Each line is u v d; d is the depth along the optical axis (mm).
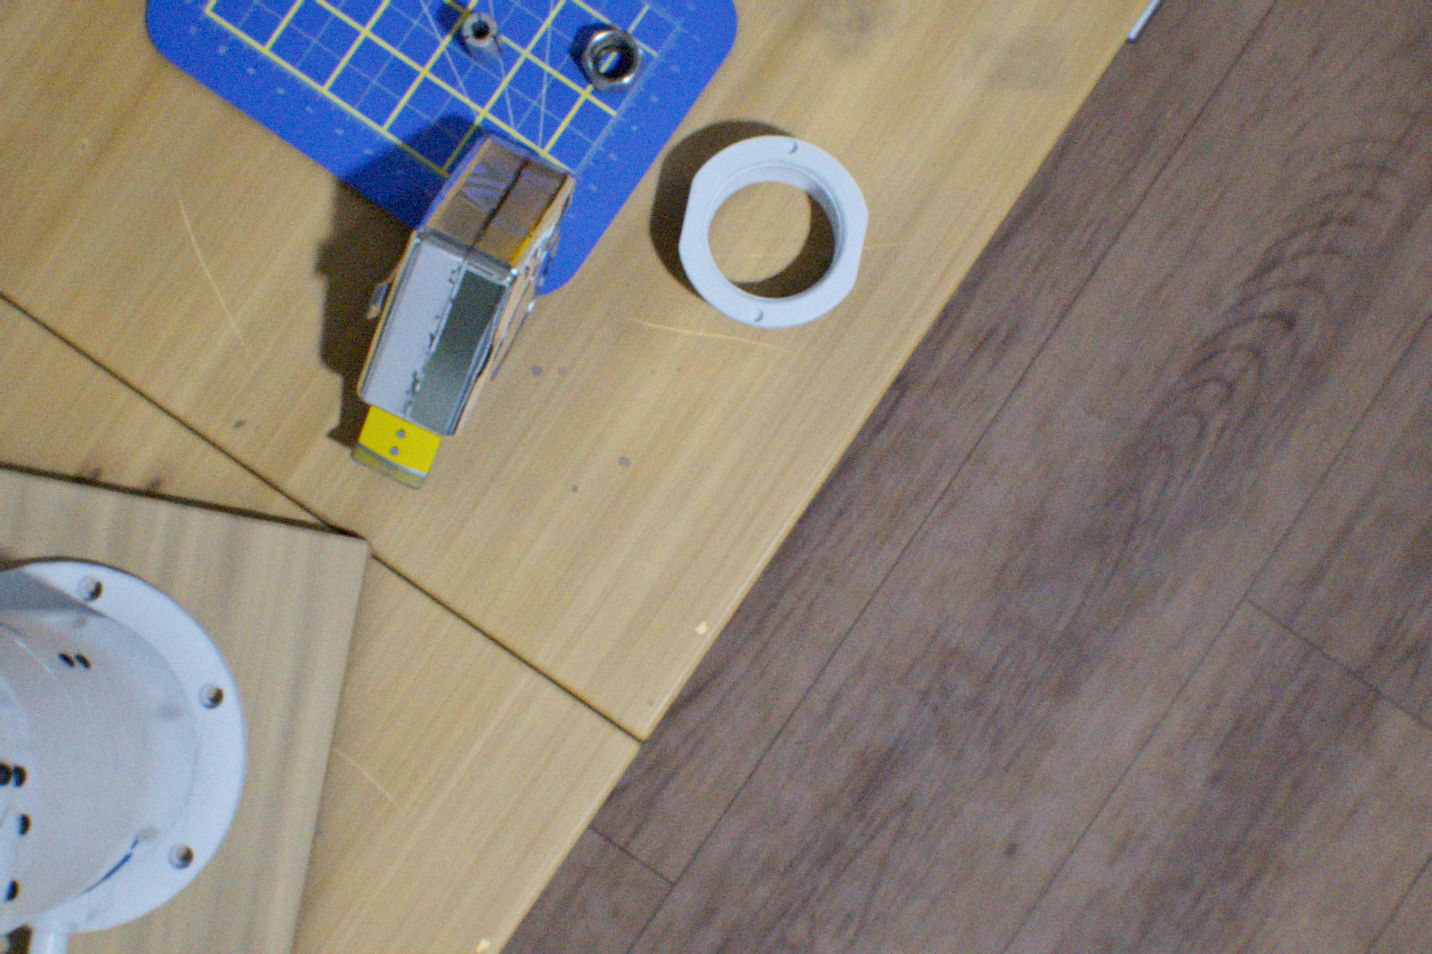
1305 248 1737
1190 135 1739
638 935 1717
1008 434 1731
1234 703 1725
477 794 823
